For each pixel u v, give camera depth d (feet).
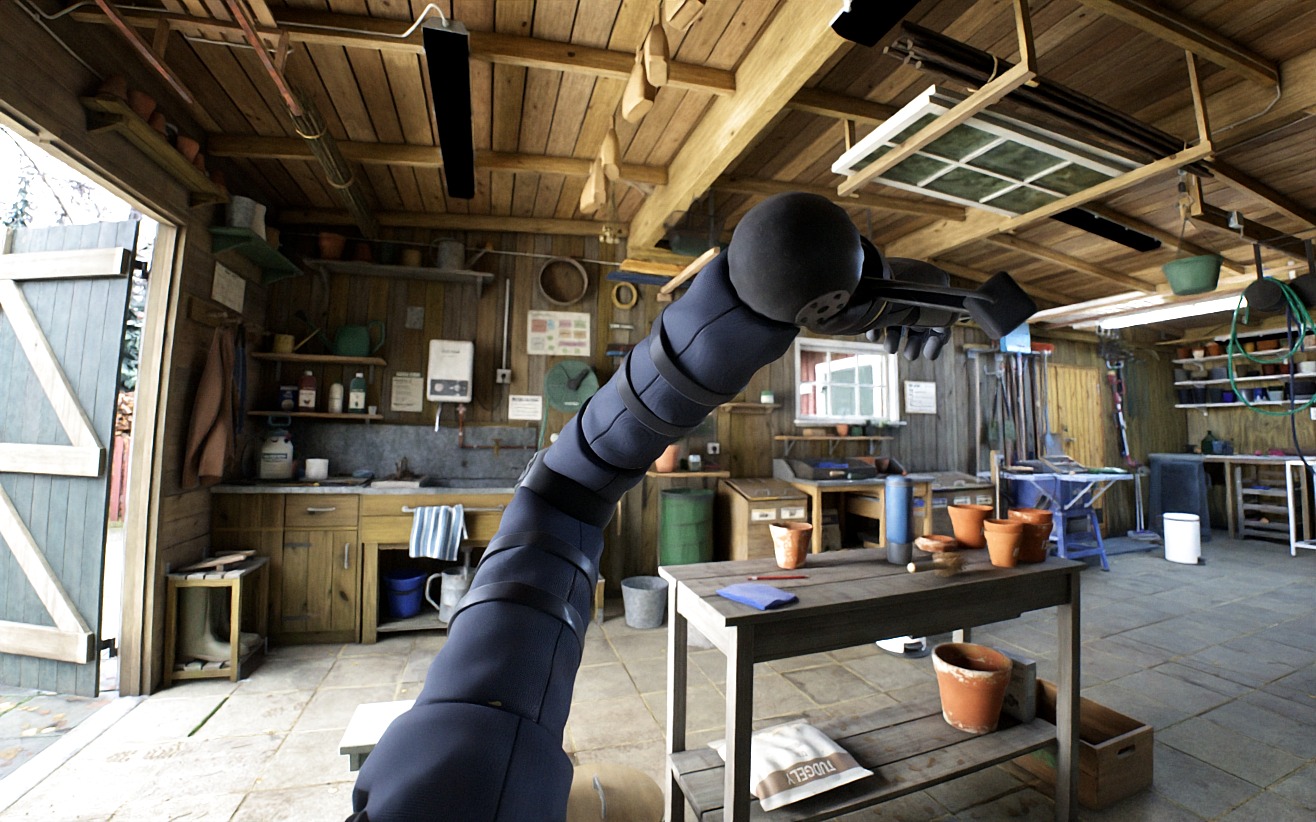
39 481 6.579
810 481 11.833
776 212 0.838
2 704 5.953
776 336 0.924
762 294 0.867
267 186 9.362
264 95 6.768
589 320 12.334
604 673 8.079
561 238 12.300
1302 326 8.297
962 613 4.296
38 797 4.495
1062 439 17.273
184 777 5.010
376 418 10.660
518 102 7.519
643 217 11.455
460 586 9.403
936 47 5.002
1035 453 16.402
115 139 5.578
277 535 8.498
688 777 4.312
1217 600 10.707
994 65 5.237
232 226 7.809
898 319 1.129
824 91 7.567
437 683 0.884
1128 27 6.115
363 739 3.181
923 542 5.565
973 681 4.821
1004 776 5.332
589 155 9.264
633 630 9.954
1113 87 7.399
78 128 5.022
